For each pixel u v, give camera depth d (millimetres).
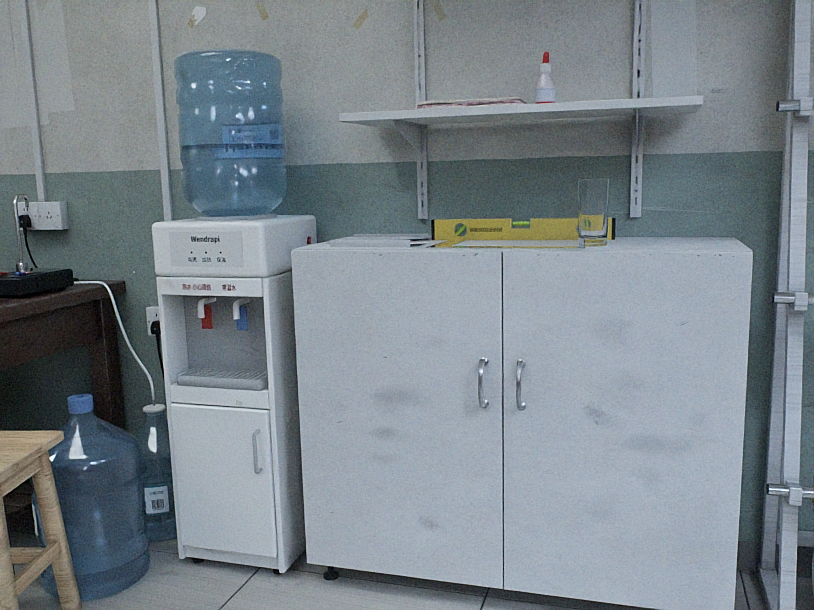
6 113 2378
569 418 1663
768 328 1839
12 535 2249
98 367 2328
